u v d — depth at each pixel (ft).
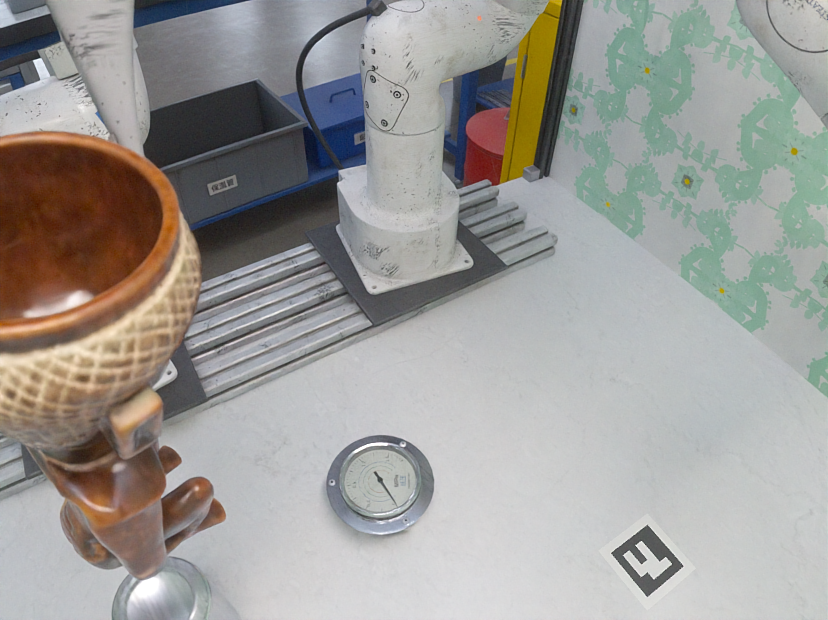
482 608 1.394
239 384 1.831
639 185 2.294
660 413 1.815
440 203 1.975
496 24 1.630
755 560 1.459
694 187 2.057
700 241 2.126
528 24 1.653
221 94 6.071
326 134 5.948
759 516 1.552
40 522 1.509
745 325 2.076
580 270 2.298
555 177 2.739
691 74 1.875
